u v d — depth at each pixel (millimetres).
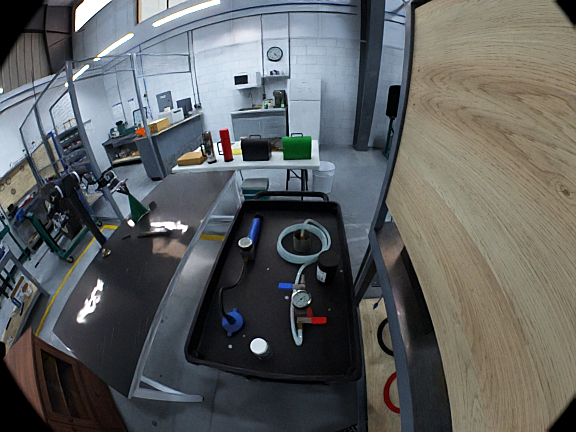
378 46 2375
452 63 228
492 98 165
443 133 314
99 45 2092
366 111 3330
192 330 438
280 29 2732
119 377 335
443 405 229
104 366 341
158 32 2427
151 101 3562
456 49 202
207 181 1466
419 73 354
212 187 1386
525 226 135
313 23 2628
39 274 1055
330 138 4244
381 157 3749
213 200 1247
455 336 234
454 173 294
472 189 246
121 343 450
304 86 3008
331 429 652
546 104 74
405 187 512
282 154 1847
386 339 969
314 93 3082
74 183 753
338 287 632
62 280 1165
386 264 620
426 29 261
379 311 1132
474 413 103
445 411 213
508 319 134
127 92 3278
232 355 439
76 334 382
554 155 82
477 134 218
